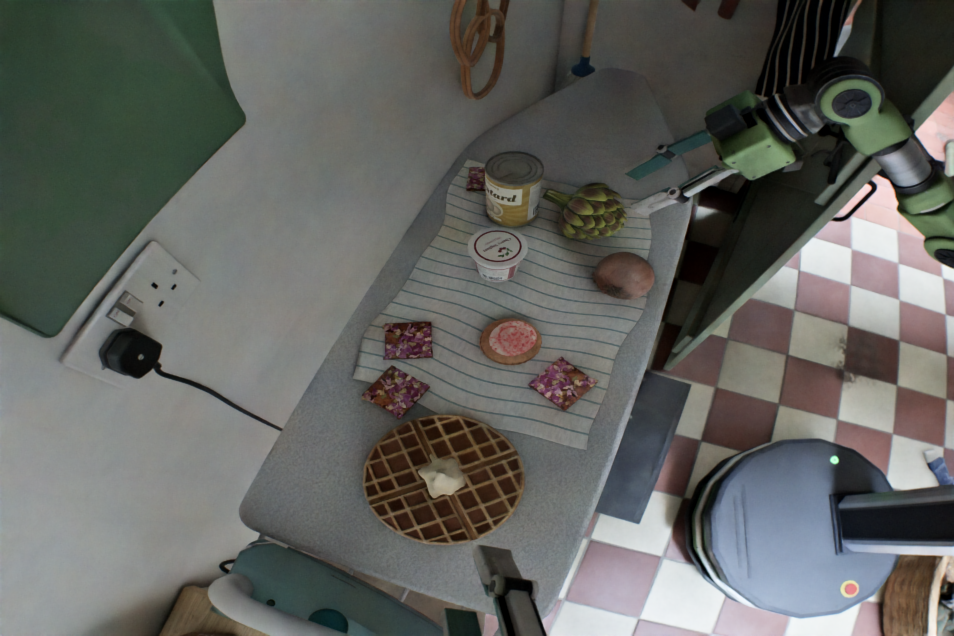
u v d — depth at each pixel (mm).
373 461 574
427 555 537
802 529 1074
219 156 453
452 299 693
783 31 1096
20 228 240
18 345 321
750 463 1159
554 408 617
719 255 1516
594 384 624
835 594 992
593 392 626
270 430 763
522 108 1418
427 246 737
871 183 679
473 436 591
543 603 509
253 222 546
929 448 1391
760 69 1353
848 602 980
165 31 275
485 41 752
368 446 599
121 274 397
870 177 617
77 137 253
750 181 1652
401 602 521
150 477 518
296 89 511
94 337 378
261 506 564
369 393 624
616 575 1266
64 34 221
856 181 635
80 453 409
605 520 1341
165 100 296
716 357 1568
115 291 386
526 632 239
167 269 433
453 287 702
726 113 494
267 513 560
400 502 556
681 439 1446
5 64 200
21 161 228
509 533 548
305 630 397
